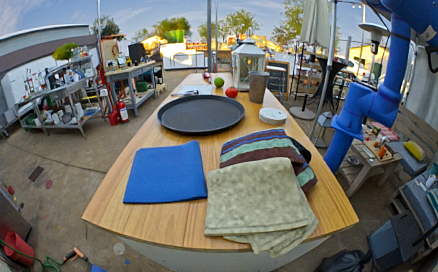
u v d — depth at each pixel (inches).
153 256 11.85
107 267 21.72
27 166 41.83
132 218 7.83
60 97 55.47
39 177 39.49
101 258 23.37
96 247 25.70
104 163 56.99
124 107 85.85
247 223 7.23
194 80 38.21
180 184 10.39
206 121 18.67
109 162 57.94
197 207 9.11
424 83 30.36
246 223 7.24
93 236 28.38
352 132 28.19
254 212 7.74
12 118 66.13
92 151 63.29
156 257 12.00
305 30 73.33
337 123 31.72
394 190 36.57
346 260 16.18
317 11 61.46
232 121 18.71
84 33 224.34
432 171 19.66
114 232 6.88
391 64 15.35
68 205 34.33
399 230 14.98
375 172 42.30
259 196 8.41
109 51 79.79
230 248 6.74
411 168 29.79
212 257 9.74
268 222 7.11
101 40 69.39
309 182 9.07
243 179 9.17
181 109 21.79
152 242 6.81
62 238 22.69
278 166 8.51
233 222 7.40
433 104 25.83
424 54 24.46
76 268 16.91
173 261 12.35
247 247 6.75
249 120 19.42
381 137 35.89
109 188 9.59
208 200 9.18
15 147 51.97
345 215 7.41
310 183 9.02
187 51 240.51
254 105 23.76
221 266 12.84
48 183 38.92
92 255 22.99
